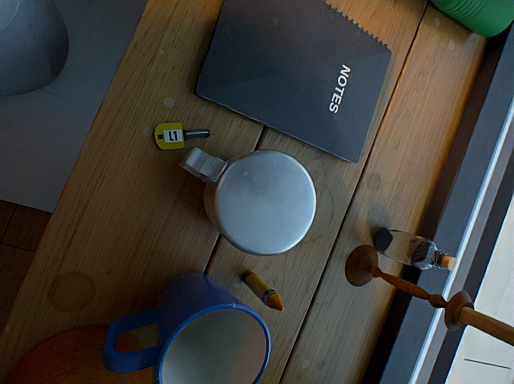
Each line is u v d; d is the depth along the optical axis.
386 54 0.372
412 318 0.440
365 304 0.430
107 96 0.260
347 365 0.430
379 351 0.444
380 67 0.370
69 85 0.389
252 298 0.349
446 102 0.448
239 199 0.225
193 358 0.275
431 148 0.447
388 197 0.421
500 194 0.579
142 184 0.282
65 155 0.397
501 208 0.587
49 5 0.345
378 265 0.430
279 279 0.361
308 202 0.243
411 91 0.414
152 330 0.304
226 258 0.328
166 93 0.280
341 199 0.386
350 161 0.376
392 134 0.409
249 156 0.226
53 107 0.384
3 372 0.253
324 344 0.406
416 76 0.415
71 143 0.398
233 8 0.285
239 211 0.225
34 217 1.005
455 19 0.417
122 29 0.406
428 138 0.441
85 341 0.260
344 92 0.352
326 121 0.346
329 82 0.341
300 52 0.321
